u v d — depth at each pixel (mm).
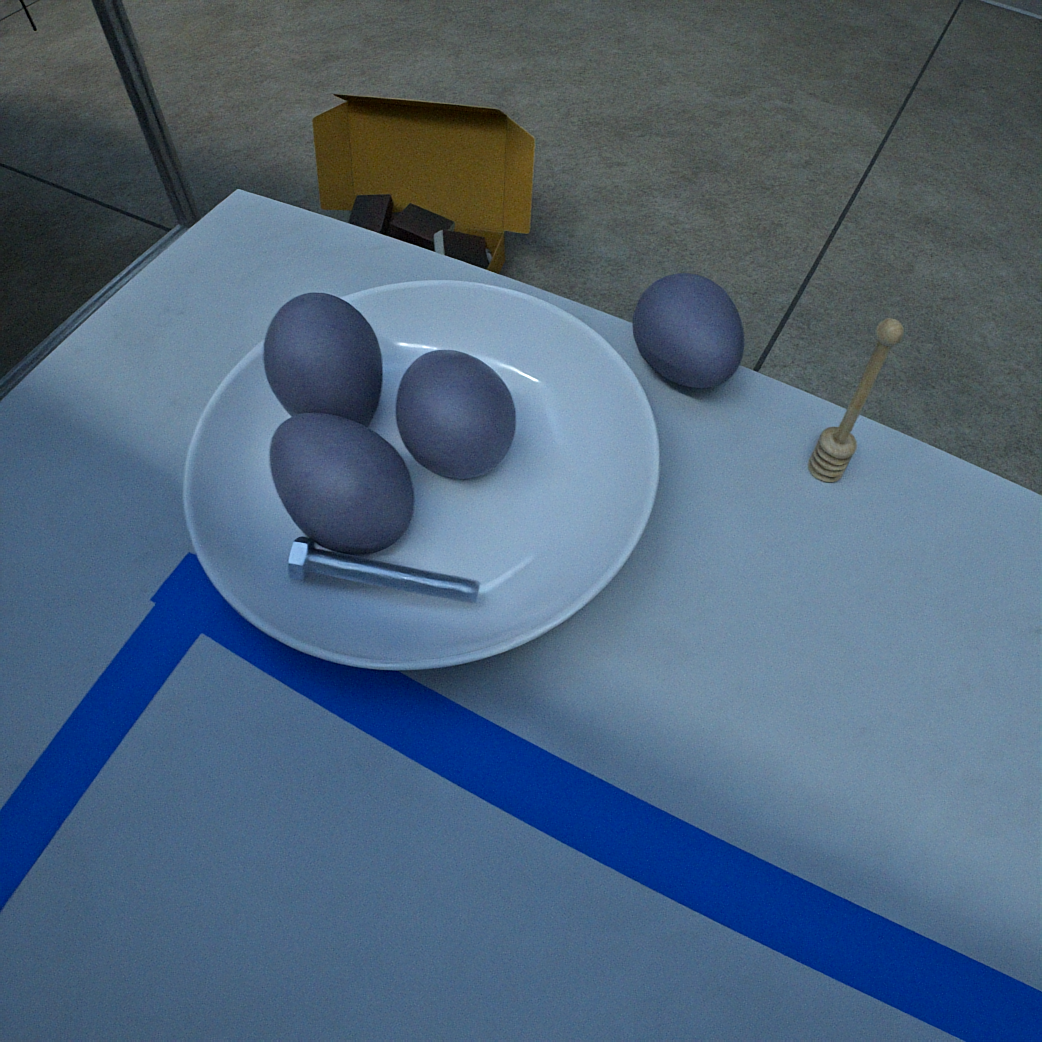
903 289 1539
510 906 310
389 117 1398
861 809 327
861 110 1923
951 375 1412
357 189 1521
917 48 2144
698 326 403
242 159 1812
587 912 308
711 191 1706
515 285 501
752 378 458
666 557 395
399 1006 289
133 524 409
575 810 331
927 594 382
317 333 364
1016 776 331
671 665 365
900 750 340
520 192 1423
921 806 327
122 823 326
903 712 350
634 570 392
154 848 321
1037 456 1312
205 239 536
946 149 1834
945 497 413
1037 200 1729
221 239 535
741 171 1751
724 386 454
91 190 1777
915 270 1572
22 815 326
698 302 407
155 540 404
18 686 360
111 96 2036
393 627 361
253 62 2095
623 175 1738
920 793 330
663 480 420
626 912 308
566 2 2263
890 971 291
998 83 2045
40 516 413
